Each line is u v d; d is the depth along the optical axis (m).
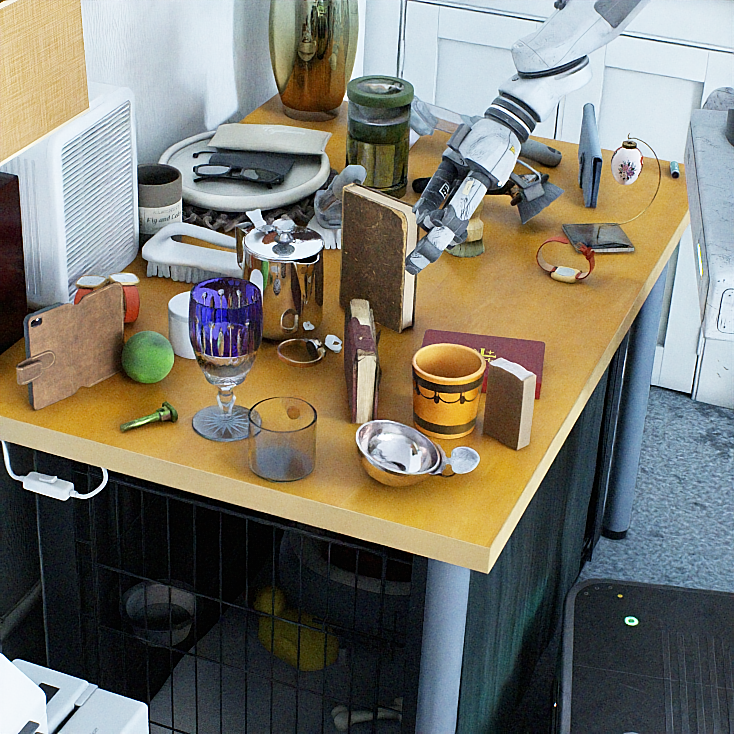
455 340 2.142
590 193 2.570
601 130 3.344
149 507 2.526
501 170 1.879
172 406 1.981
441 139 2.817
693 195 1.999
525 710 2.646
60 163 2.085
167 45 2.619
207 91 2.794
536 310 2.278
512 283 2.348
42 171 2.085
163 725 2.322
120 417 1.987
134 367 2.013
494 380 1.948
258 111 2.895
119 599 2.488
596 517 2.910
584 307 2.292
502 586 2.217
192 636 2.752
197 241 2.424
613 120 3.325
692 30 3.167
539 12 3.269
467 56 3.383
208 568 2.823
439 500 1.862
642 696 2.296
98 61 2.425
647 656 2.372
